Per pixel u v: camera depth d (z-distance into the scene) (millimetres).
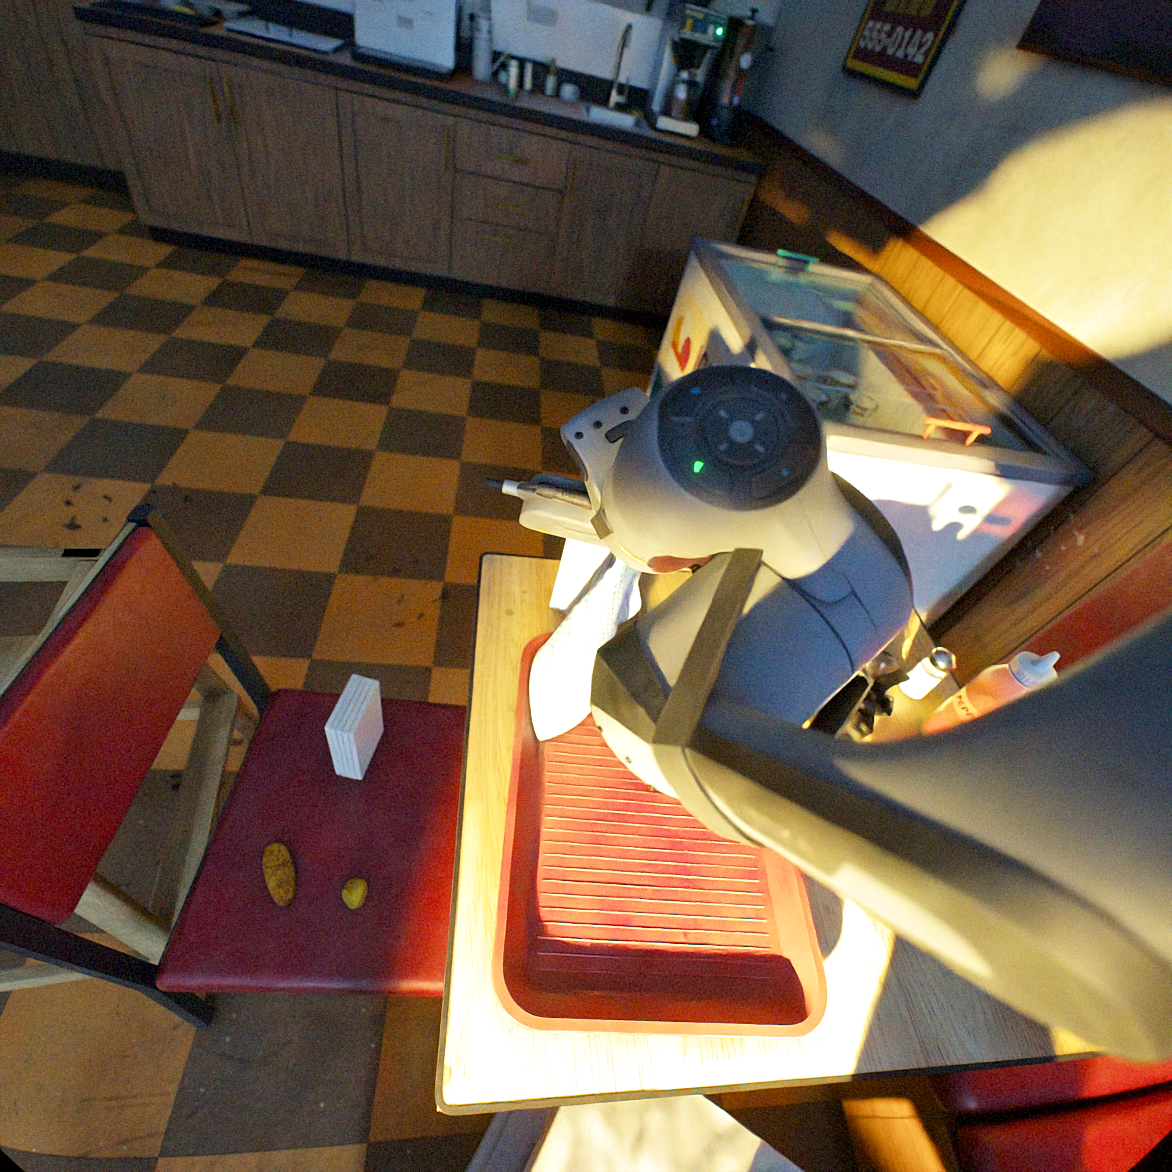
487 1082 447
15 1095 876
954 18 1664
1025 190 1399
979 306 1502
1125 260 1158
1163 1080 800
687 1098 511
